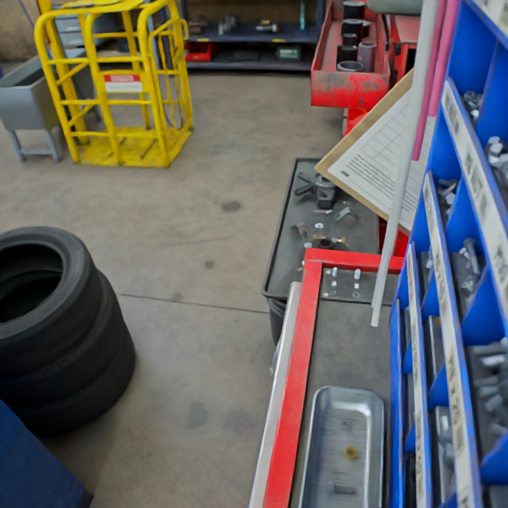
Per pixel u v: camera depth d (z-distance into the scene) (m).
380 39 0.934
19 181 3.114
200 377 1.858
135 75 2.675
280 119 3.635
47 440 1.644
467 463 0.238
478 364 0.300
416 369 0.413
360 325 0.649
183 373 1.875
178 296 2.212
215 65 4.361
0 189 3.048
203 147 3.332
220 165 3.125
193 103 3.961
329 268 0.741
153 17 4.758
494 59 0.279
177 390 1.813
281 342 0.680
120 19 4.830
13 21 5.030
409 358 0.520
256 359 1.917
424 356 0.411
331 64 0.897
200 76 4.479
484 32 0.360
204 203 2.791
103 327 1.573
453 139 0.361
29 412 1.528
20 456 1.072
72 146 3.151
